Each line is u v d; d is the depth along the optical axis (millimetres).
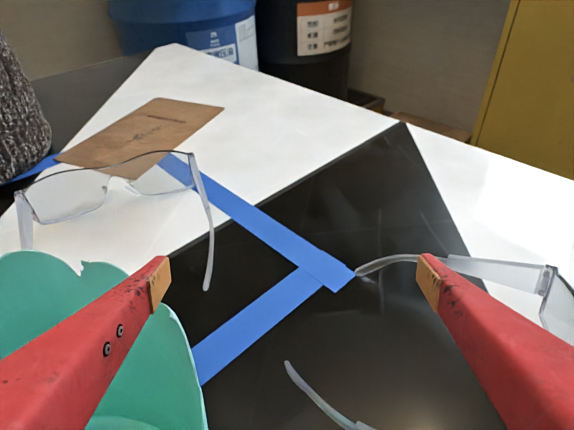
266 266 331
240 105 591
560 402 72
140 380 206
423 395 242
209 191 419
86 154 487
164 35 1392
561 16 1190
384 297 302
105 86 670
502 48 1346
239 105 591
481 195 399
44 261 172
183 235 365
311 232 363
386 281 314
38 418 73
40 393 76
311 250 344
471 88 1906
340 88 2056
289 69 1889
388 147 480
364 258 335
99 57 1835
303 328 283
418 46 2007
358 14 2177
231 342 275
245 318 291
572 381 77
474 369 102
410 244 347
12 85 426
